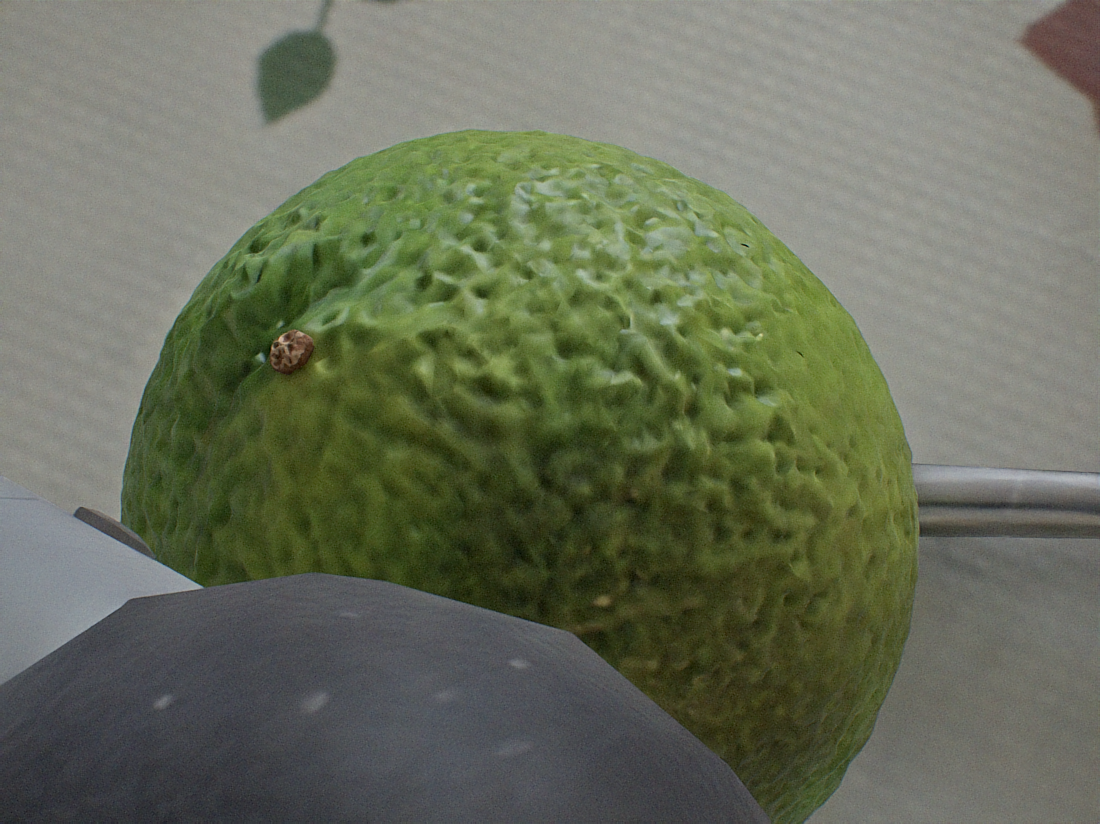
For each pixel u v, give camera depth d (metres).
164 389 0.172
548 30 0.243
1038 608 0.214
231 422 0.163
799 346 0.168
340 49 0.241
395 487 0.157
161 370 0.176
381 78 0.239
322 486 0.158
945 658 0.212
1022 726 0.209
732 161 0.236
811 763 0.170
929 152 0.236
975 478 0.211
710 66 0.241
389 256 0.164
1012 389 0.224
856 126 0.238
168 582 0.055
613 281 0.163
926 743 0.208
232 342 0.166
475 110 0.238
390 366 0.158
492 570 0.157
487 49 0.241
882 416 0.175
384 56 0.241
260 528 0.161
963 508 0.210
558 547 0.157
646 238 0.167
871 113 0.238
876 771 0.207
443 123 0.237
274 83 0.239
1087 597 0.215
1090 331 0.227
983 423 0.222
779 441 0.164
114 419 0.221
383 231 0.165
